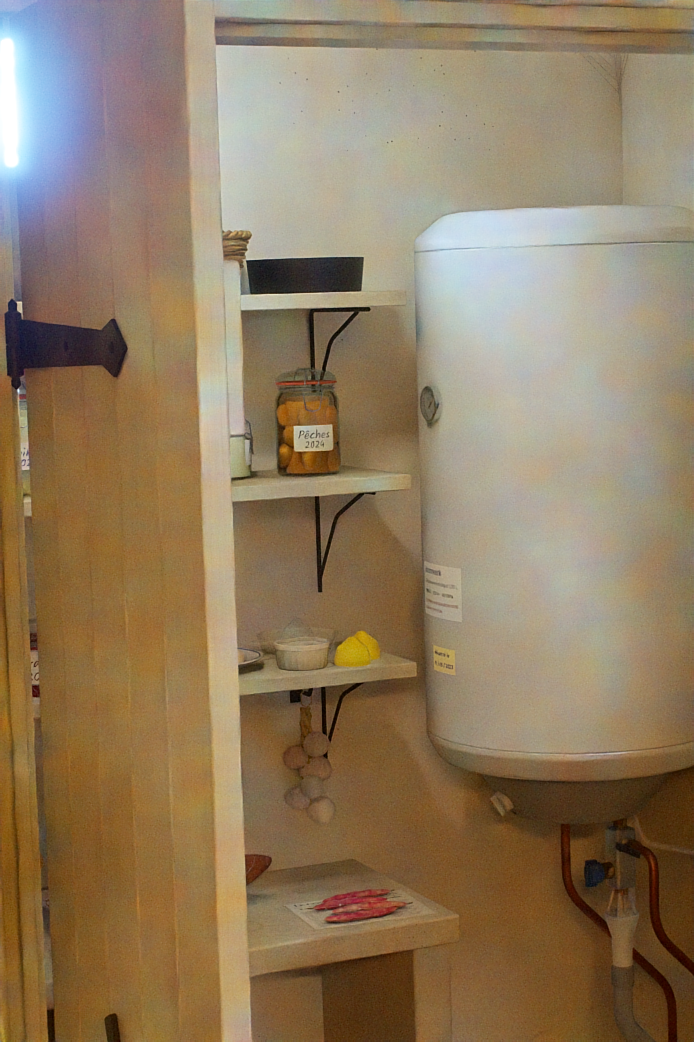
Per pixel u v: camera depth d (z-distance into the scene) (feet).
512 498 10.997
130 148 4.710
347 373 12.092
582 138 12.579
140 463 4.799
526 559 11.000
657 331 10.924
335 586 12.166
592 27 6.460
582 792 11.363
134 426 4.825
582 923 13.009
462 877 12.648
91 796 5.418
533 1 6.309
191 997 4.698
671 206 11.180
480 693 11.222
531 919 12.862
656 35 6.633
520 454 10.954
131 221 4.740
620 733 11.047
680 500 11.085
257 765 12.060
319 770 11.986
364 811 12.354
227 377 4.393
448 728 11.447
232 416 4.501
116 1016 5.269
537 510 10.954
